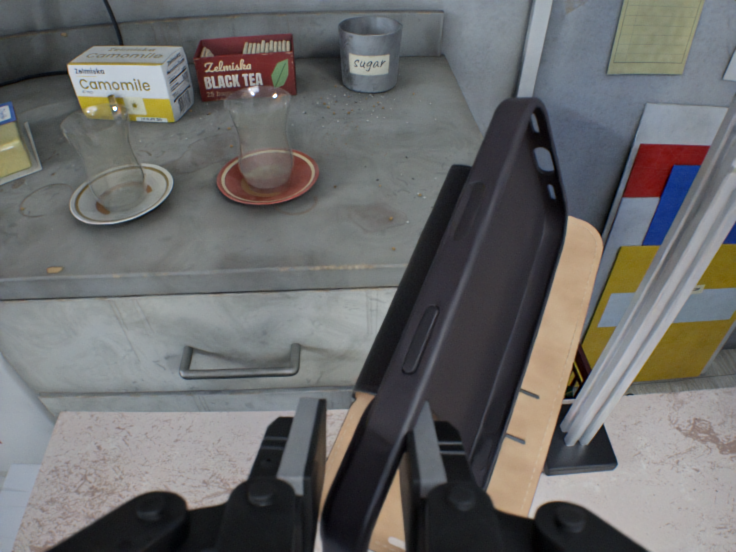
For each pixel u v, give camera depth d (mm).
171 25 716
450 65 811
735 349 1484
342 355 532
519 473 175
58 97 686
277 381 560
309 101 661
